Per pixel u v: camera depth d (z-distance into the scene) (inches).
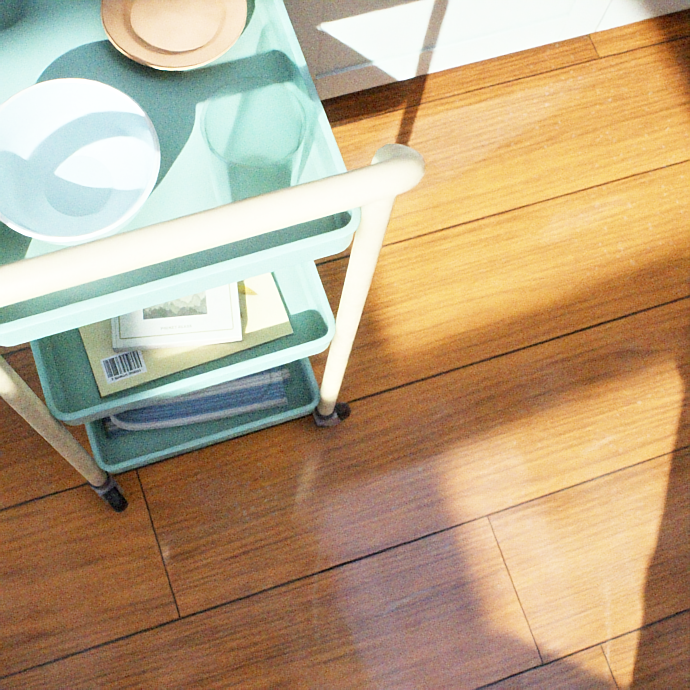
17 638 47.44
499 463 51.85
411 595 49.53
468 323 53.97
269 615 48.70
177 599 48.57
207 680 47.58
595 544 51.01
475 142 57.23
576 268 55.43
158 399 36.04
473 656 48.90
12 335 25.67
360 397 52.28
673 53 60.14
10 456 49.92
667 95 59.23
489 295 54.54
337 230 26.53
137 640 47.86
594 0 53.66
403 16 49.52
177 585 48.76
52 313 25.24
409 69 54.29
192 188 28.18
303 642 48.46
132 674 47.39
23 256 27.20
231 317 36.59
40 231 26.59
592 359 53.94
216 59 29.46
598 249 55.88
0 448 49.99
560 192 56.74
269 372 47.15
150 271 27.36
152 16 29.49
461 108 57.81
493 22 52.90
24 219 26.68
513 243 55.56
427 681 48.38
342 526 50.25
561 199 56.61
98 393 36.25
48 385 34.69
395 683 48.24
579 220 56.32
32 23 29.33
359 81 53.75
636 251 56.04
